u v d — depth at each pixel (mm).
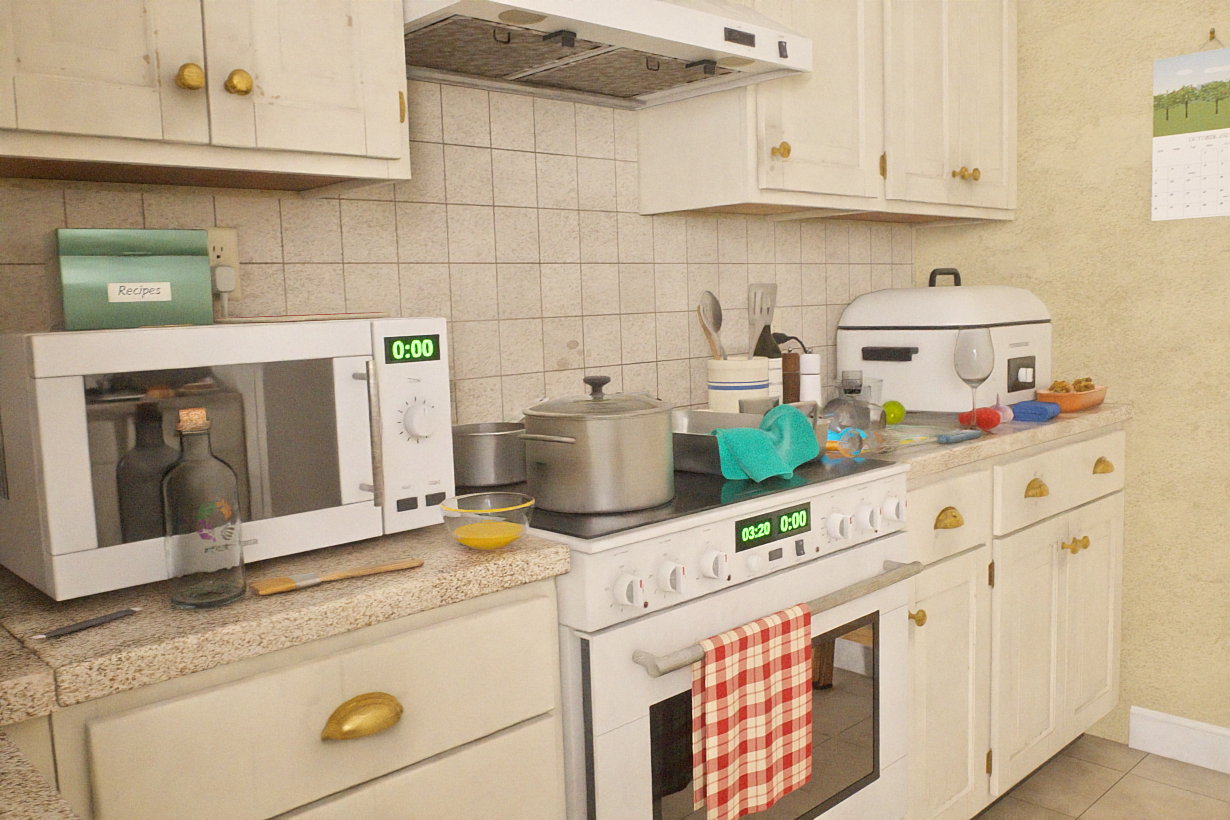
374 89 1400
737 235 2441
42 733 909
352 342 1261
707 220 2365
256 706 1025
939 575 1963
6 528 1174
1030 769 2301
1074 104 2640
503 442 1674
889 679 1784
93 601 1094
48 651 932
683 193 2115
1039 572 2278
